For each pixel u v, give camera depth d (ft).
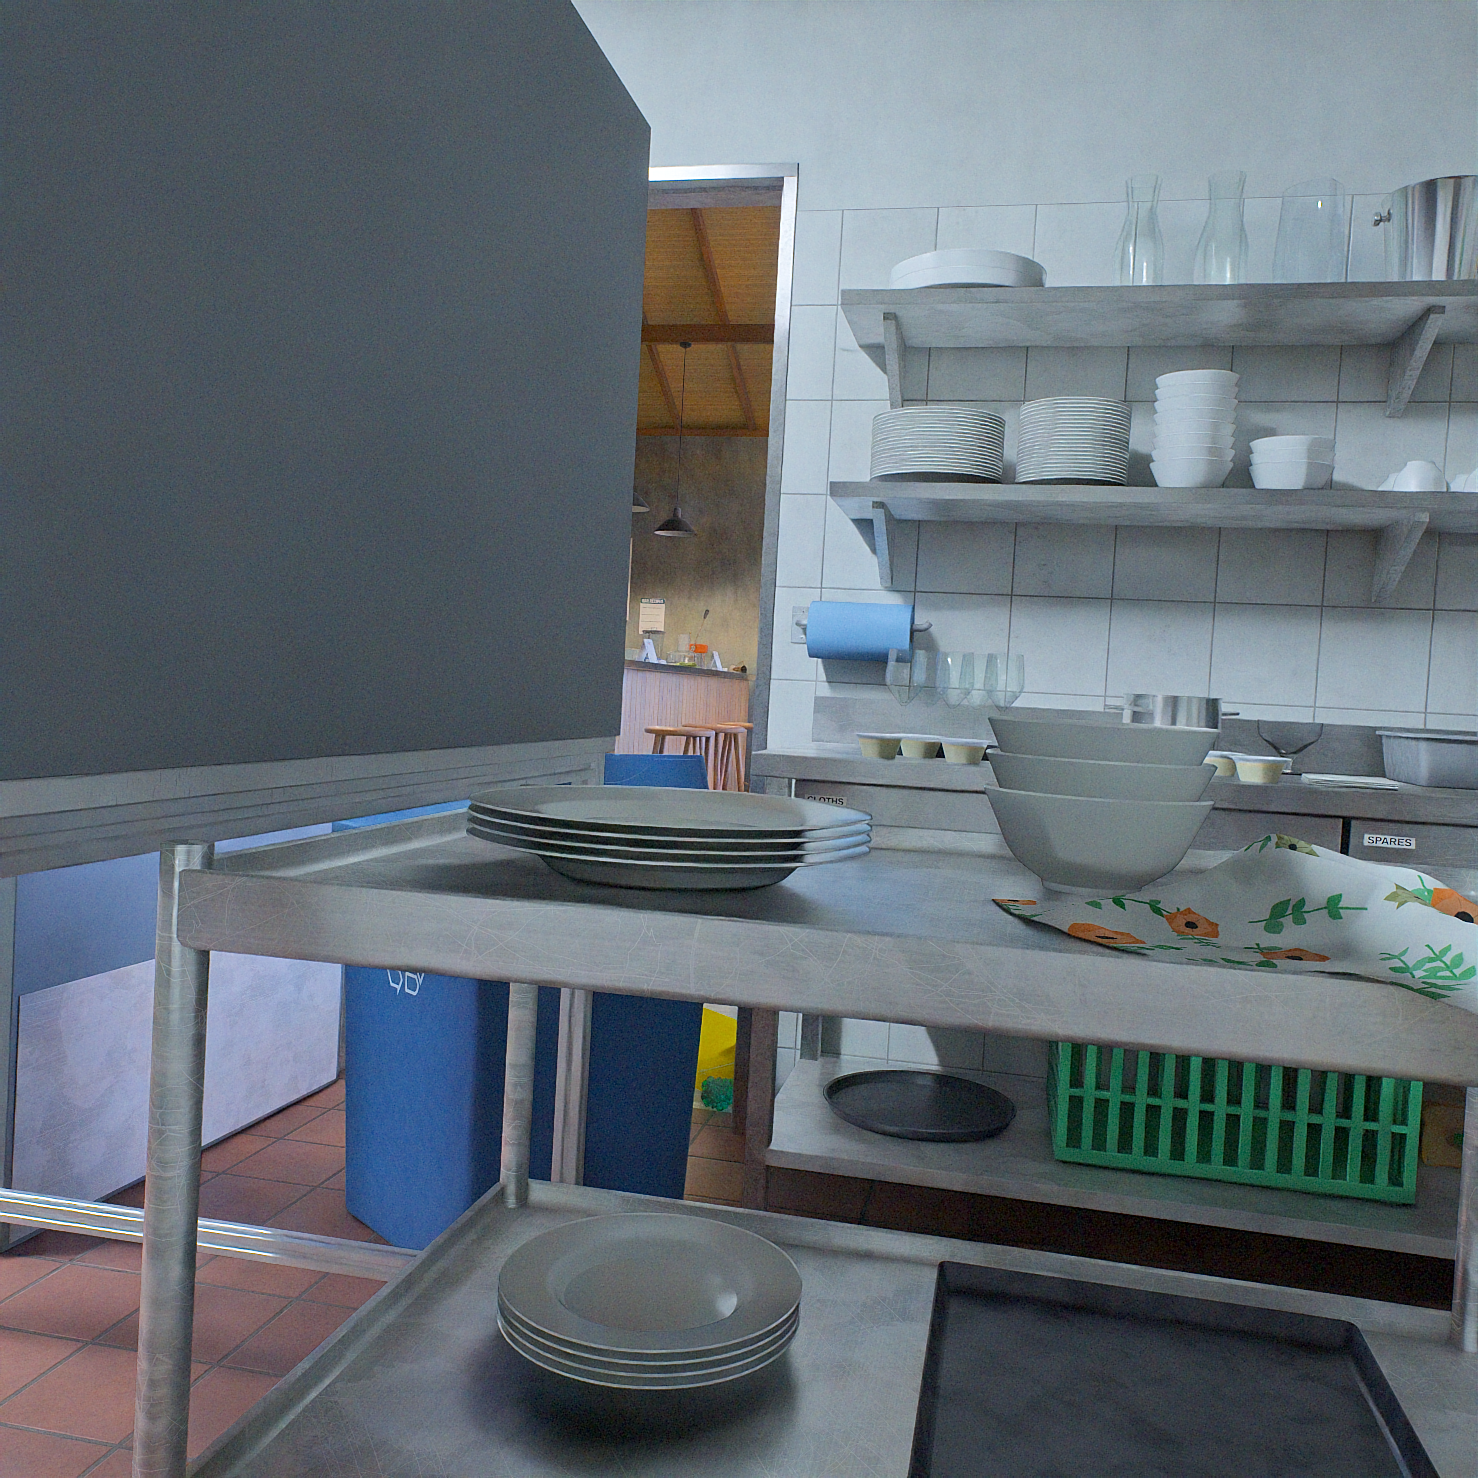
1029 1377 2.868
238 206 2.636
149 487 2.420
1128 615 8.685
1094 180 8.668
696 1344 2.668
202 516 2.579
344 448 3.090
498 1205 3.626
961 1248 3.434
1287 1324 3.125
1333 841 6.532
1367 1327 3.216
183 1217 2.129
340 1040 10.271
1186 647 8.612
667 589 35.223
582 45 4.473
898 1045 9.081
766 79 9.121
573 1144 5.319
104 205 2.265
